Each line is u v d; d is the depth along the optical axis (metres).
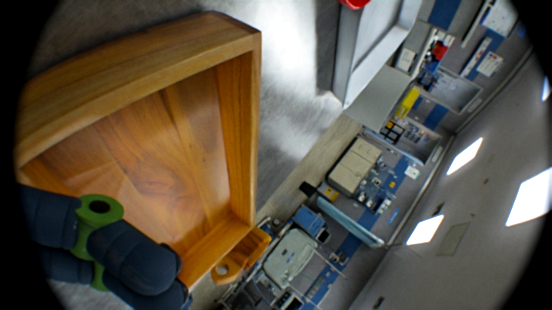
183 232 0.291
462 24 2.164
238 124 0.209
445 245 3.475
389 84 0.790
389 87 0.787
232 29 0.141
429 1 2.225
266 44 0.234
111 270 0.057
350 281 5.839
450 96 7.649
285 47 0.262
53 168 0.123
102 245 0.057
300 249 4.171
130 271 0.056
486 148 4.316
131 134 0.157
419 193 6.472
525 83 3.914
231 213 0.375
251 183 0.265
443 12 2.212
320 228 5.813
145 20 0.132
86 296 0.218
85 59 0.107
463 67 5.310
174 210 0.249
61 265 0.060
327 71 0.392
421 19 2.441
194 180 0.248
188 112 0.189
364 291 5.673
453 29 2.273
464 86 7.742
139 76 0.101
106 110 0.095
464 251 2.841
